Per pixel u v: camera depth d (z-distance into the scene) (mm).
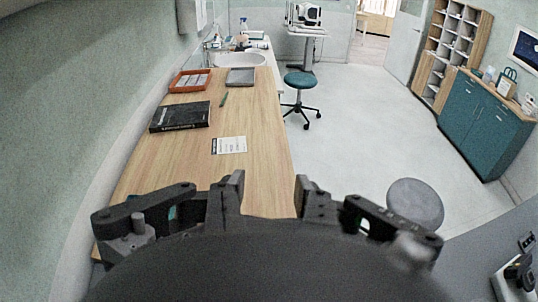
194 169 580
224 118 768
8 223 157
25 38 184
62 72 306
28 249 187
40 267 202
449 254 390
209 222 59
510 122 1243
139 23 616
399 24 3231
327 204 86
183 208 102
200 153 628
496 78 1644
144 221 70
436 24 2325
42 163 261
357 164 1898
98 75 439
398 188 944
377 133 2267
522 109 1206
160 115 741
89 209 395
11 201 174
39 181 249
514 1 1018
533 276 200
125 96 588
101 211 62
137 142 675
